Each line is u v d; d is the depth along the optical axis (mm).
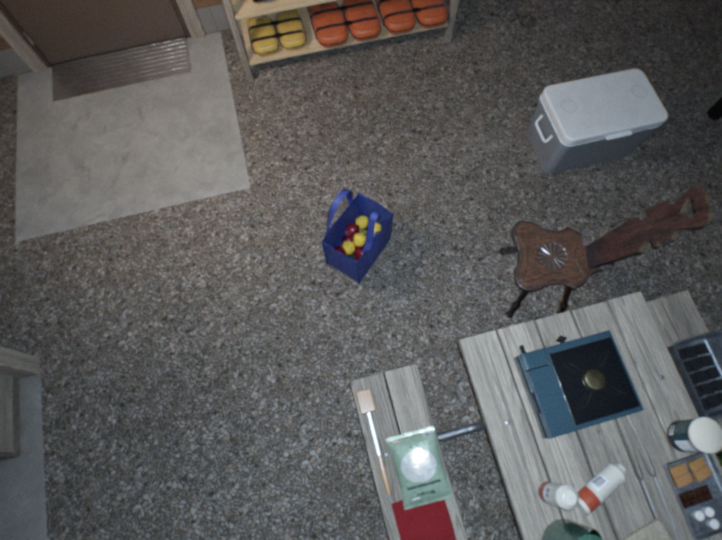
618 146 2675
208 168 2828
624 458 1577
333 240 2493
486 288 2570
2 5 2651
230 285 2574
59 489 2215
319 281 2583
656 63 3123
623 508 1524
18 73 3081
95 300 2542
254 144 2888
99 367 2417
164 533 2153
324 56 3130
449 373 2412
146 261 2621
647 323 1740
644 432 1606
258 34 2881
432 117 2960
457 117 2960
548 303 2541
